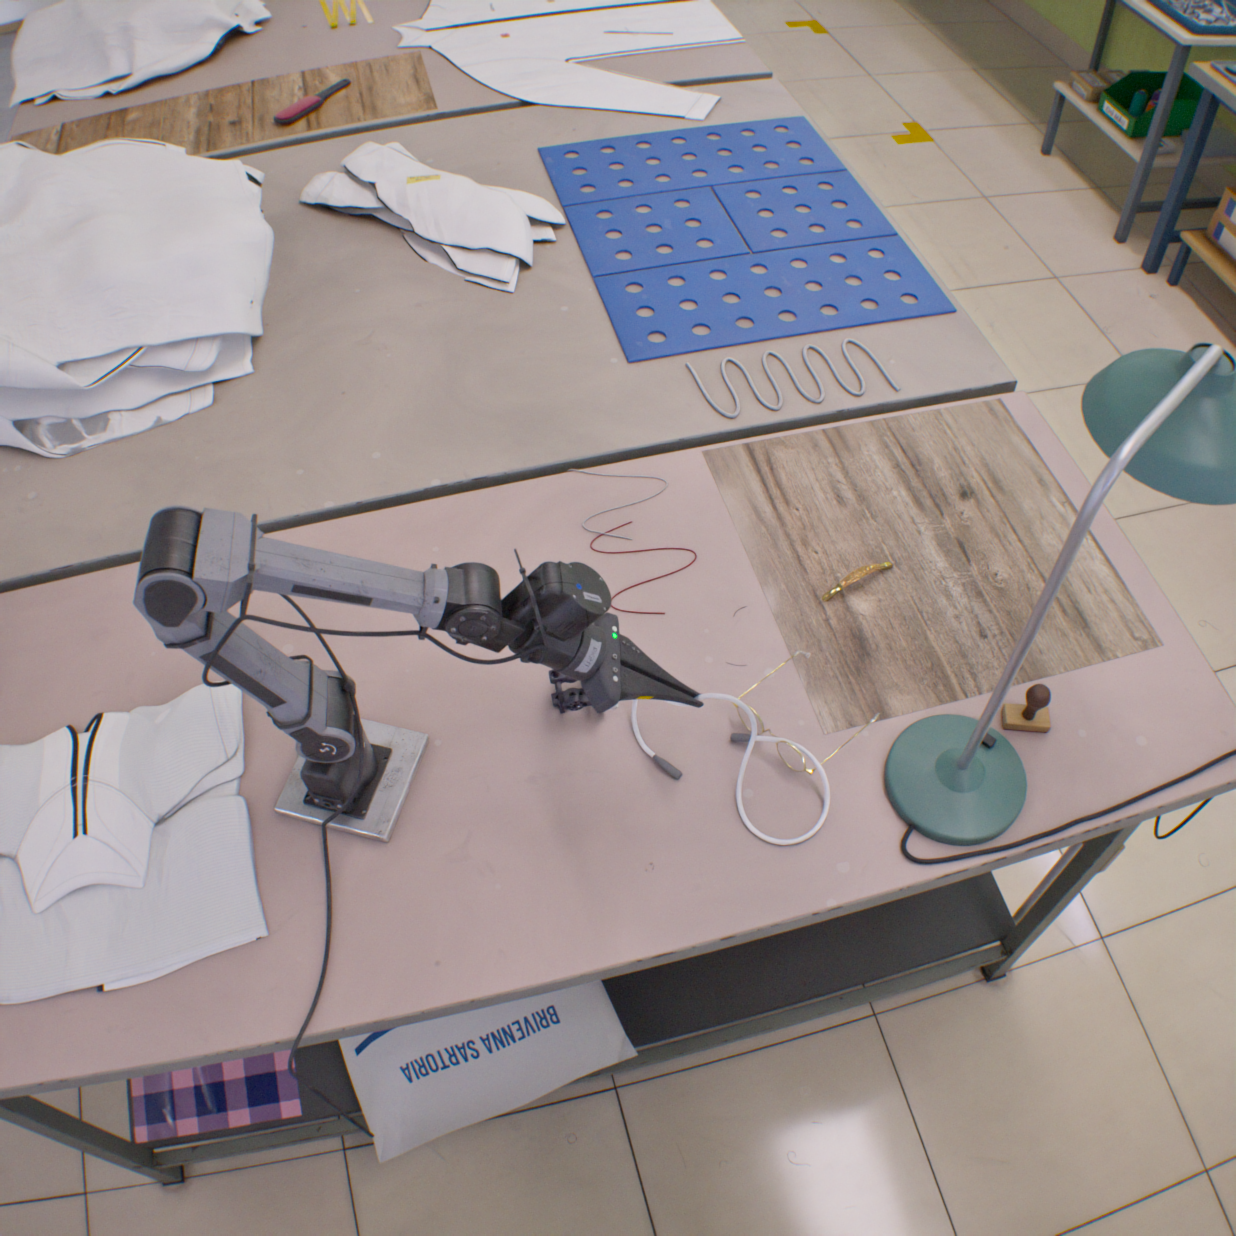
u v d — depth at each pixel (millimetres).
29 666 1338
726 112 2179
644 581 1408
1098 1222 1658
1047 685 1304
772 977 1804
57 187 1633
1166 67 3694
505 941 1120
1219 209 3008
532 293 1787
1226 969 1927
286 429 1596
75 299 1532
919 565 1421
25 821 1176
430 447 1566
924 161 3705
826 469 1529
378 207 1930
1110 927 1995
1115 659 1326
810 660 1331
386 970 1100
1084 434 2831
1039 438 1570
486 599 982
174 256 1593
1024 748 1251
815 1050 1876
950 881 1176
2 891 1138
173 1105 1661
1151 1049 1842
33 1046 1037
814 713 1286
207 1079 1691
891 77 4133
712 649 1344
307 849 1185
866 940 1840
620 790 1228
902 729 1270
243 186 1767
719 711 1290
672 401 1618
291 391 1649
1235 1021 1862
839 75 4131
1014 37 4448
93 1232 1660
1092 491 831
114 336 1551
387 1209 1710
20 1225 1658
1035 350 3047
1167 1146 1729
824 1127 1790
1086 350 3052
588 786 1231
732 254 1843
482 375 1661
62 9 2446
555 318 1745
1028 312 3159
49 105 2347
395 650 1348
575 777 1239
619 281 1795
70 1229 1660
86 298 1535
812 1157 1759
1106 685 1302
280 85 2317
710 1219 1699
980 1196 1702
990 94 4066
